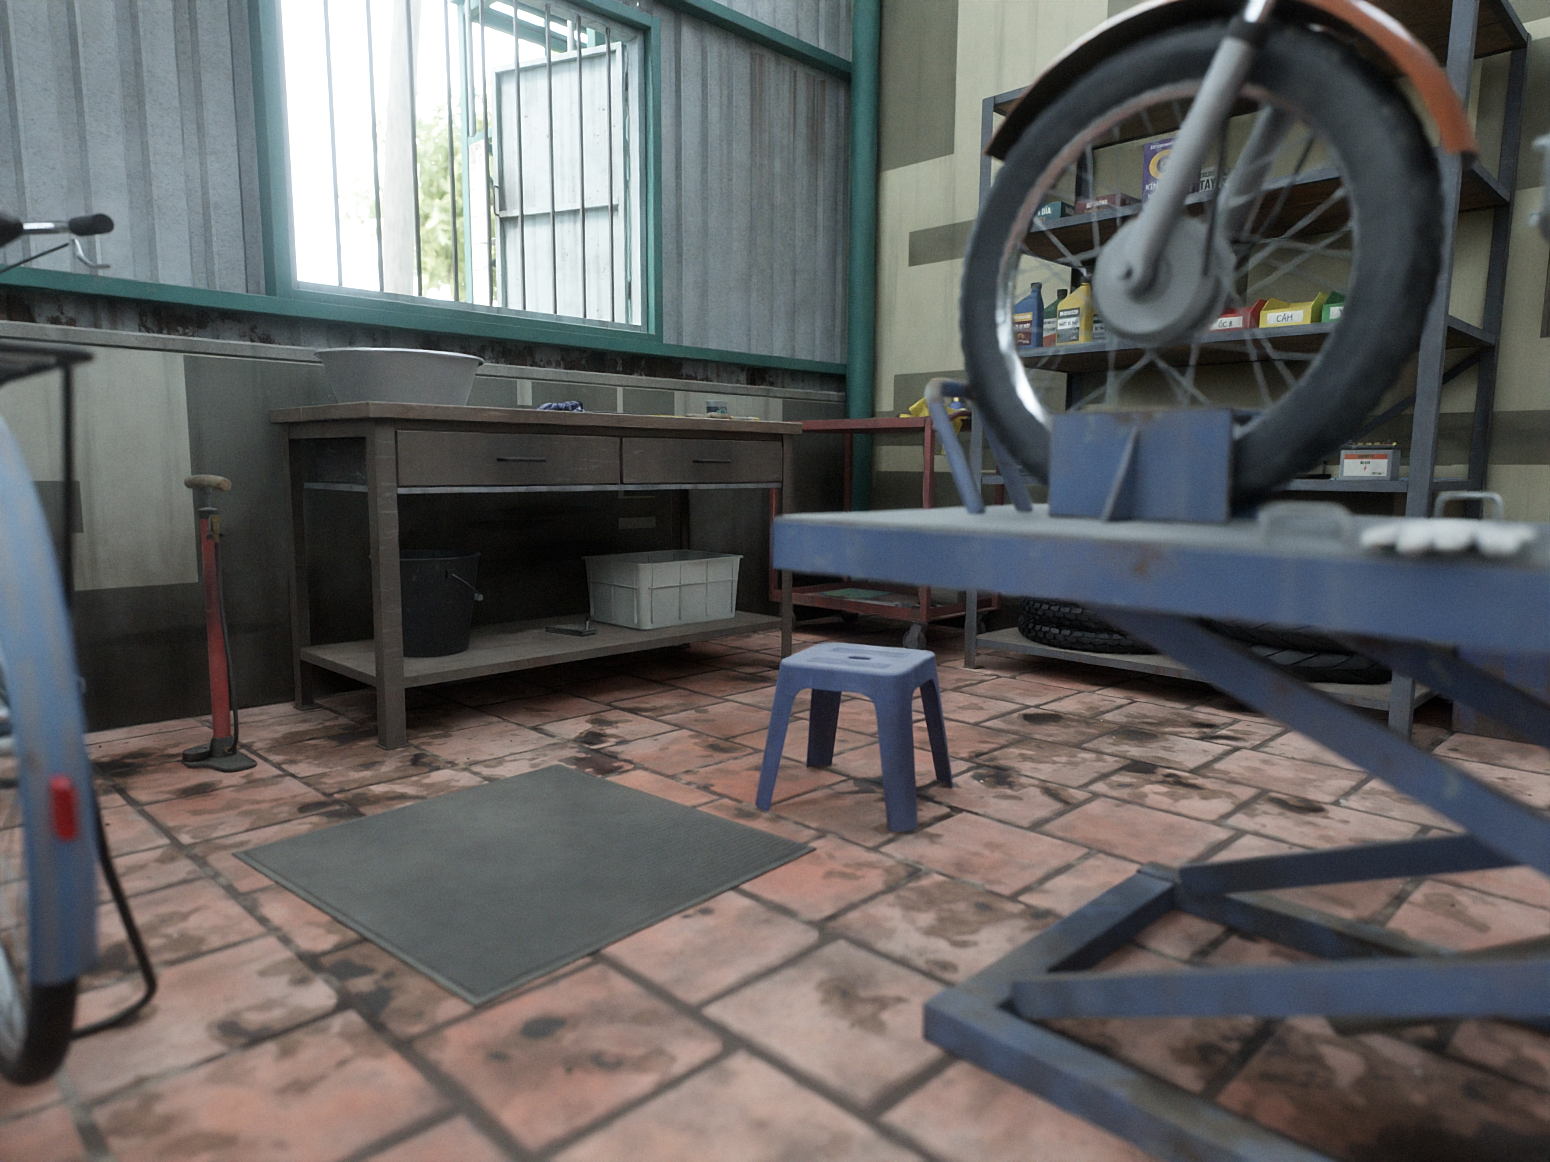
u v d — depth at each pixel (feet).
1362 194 3.313
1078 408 11.660
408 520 9.566
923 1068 3.598
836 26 13.549
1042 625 10.146
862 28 13.070
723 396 12.271
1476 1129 3.314
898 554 3.582
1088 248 10.464
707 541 12.295
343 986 4.138
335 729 8.020
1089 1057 3.413
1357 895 5.081
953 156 12.668
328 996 4.052
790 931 4.621
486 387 10.018
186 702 8.359
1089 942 4.272
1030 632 10.256
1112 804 6.385
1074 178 11.558
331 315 8.910
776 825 5.959
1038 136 4.080
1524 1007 2.611
